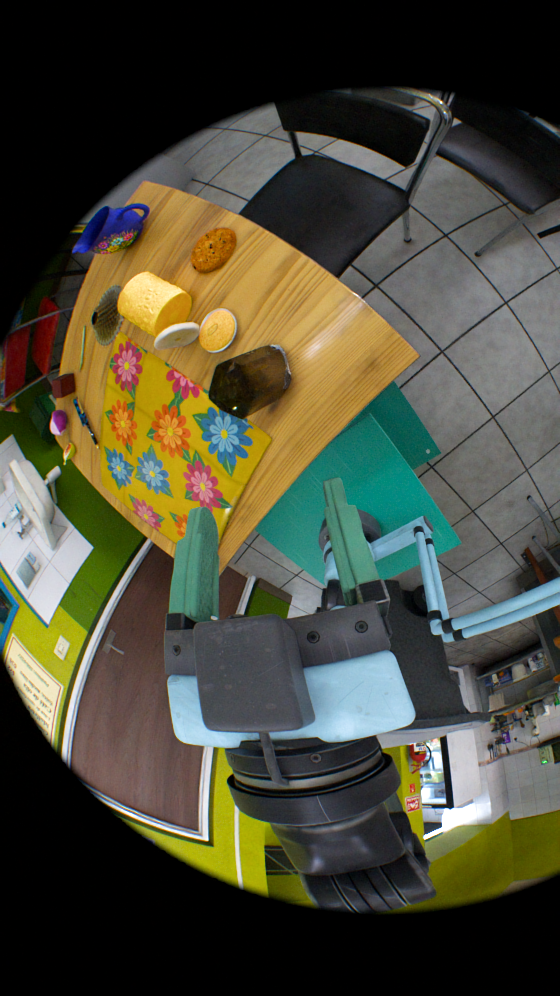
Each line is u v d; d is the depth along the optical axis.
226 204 0.420
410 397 1.094
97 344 0.222
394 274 0.769
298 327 0.306
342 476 0.587
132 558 1.077
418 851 0.053
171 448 0.393
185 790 0.376
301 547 0.714
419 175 0.210
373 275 0.770
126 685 0.597
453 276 0.767
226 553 0.565
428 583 0.424
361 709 0.065
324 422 0.397
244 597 1.600
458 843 0.739
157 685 0.761
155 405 0.337
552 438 1.205
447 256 0.710
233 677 0.051
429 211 0.570
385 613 0.115
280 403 0.373
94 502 0.906
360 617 0.088
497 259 0.694
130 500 0.455
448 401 1.105
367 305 0.295
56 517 0.594
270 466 0.437
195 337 0.278
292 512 0.641
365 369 0.351
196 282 0.228
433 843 0.832
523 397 1.082
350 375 0.356
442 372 1.027
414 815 0.943
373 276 0.773
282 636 0.063
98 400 0.296
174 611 0.087
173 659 0.065
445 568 1.760
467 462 1.289
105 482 0.416
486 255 0.688
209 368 0.323
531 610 0.306
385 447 0.550
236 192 0.385
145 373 0.296
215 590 0.120
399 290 0.813
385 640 0.083
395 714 0.064
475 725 0.963
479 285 0.782
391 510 0.647
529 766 1.707
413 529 0.544
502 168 0.197
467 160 0.200
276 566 1.706
